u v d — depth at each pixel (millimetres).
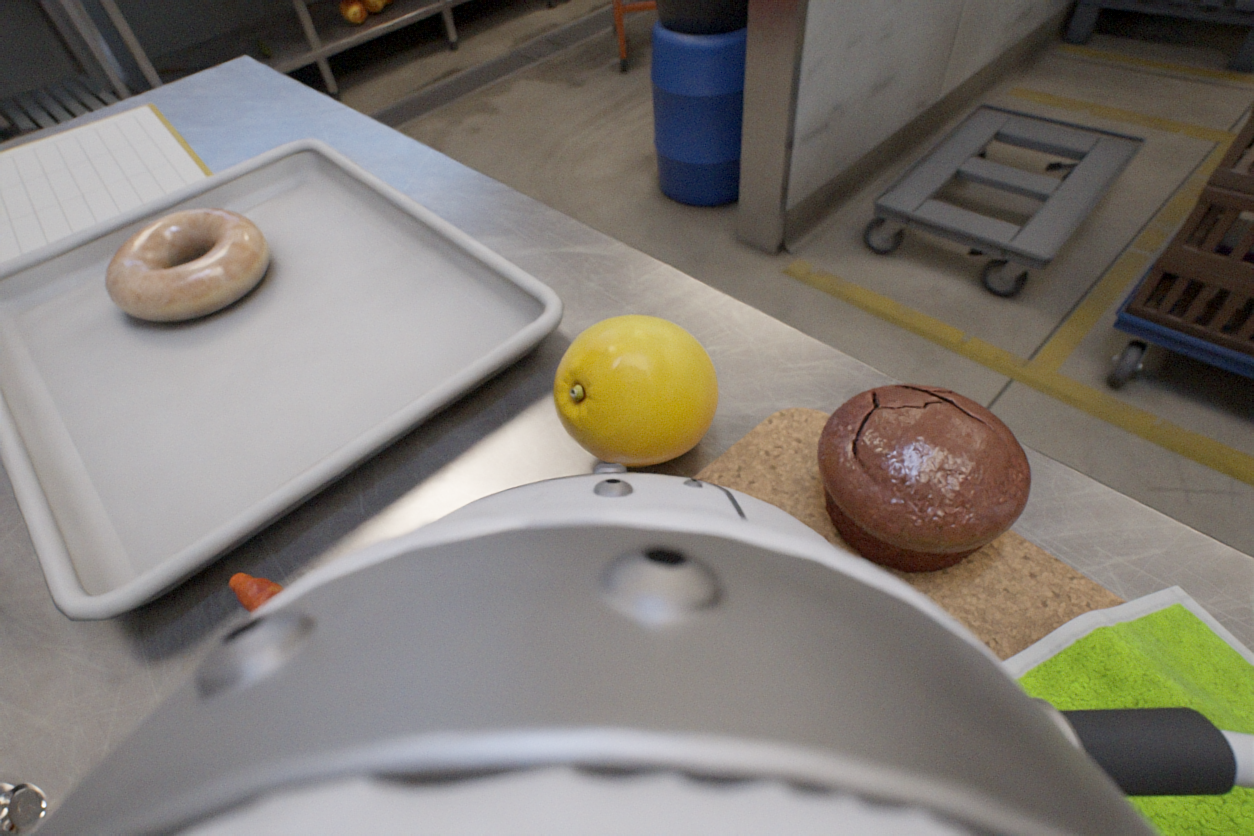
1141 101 2198
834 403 302
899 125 1999
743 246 1893
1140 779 68
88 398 350
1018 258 1525
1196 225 1183
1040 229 1559
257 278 391
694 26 1679
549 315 323
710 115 1814
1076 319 1580
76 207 487
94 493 306
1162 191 1873
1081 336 1543
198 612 264
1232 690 202
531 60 3100
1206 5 2203
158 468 312
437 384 300
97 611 242
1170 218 1790
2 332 390
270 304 388
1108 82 2302
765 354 327
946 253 1788
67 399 351
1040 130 1842
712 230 1957
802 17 1415
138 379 356
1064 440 1363
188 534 286
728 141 1873
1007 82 2366
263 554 279
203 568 270
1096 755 68
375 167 492
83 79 2660
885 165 2048
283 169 477
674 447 258
